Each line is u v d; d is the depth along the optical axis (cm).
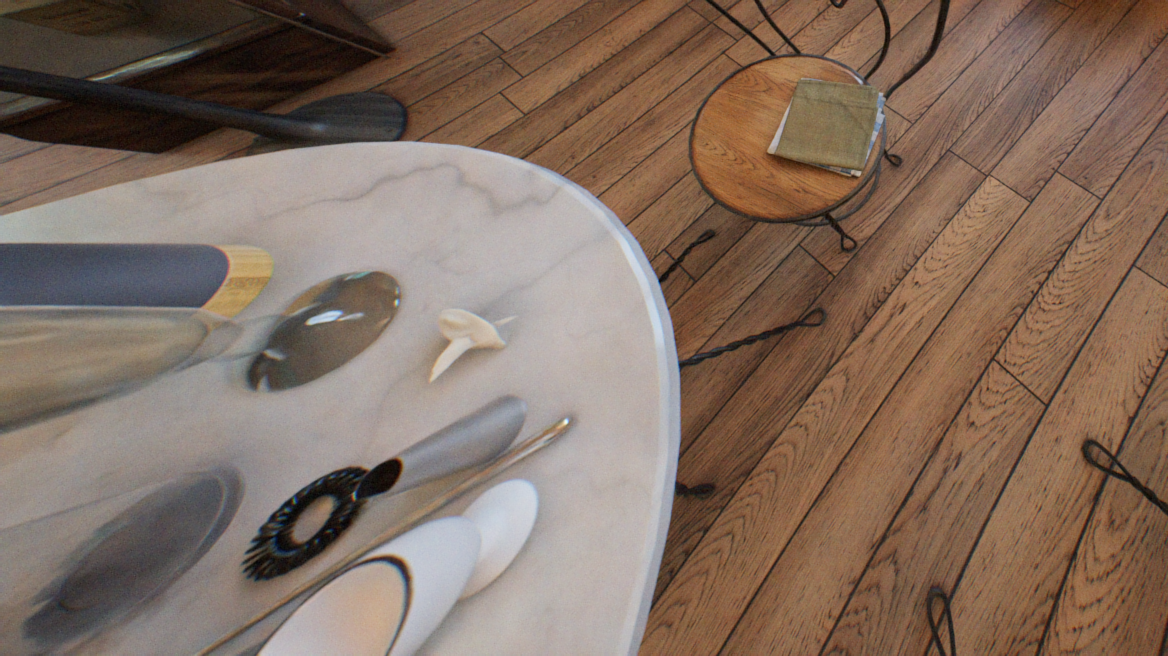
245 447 28.7
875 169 63.8
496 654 24.3
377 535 26.5
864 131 64.6
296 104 126.8
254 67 120.0
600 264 31.6
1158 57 120.7
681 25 134.7
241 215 34.8
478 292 31.3
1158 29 124.8
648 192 110.6
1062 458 83.6
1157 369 88.9
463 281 31.7
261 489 27.8
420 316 30.9
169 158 121.1
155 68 112.2
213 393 30.0
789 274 99.7
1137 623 76.0
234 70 118.5
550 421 27.8
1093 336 91.6
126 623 26.3
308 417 29.0
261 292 32.4
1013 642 75.5
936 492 82.3
